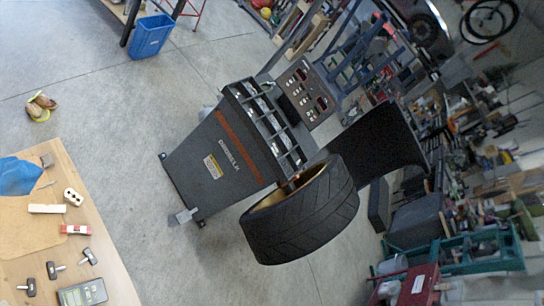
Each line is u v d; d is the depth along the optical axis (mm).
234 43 2431
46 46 2386
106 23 2509
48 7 2626
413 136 365
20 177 952
